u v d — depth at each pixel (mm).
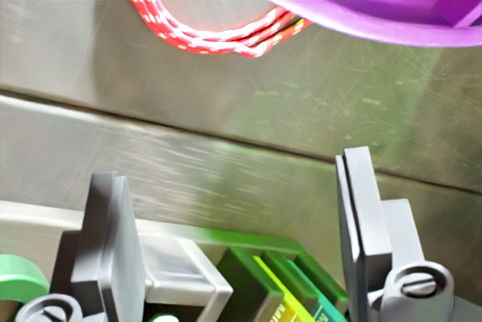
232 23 396
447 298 175
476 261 596
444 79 486
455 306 181
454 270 588
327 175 479
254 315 431
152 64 386
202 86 406
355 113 465
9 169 378
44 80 364
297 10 112
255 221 469
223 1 388
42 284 381
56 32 356
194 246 429
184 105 406
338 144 470
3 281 370
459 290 604
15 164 378
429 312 172
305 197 479
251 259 445
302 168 466
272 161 453
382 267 185
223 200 450
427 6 132
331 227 503
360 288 189
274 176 459
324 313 447
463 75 492
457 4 131
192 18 384
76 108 381
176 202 435
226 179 443
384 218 192
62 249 208
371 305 184
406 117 486
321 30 424
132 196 419
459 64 486
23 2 342
